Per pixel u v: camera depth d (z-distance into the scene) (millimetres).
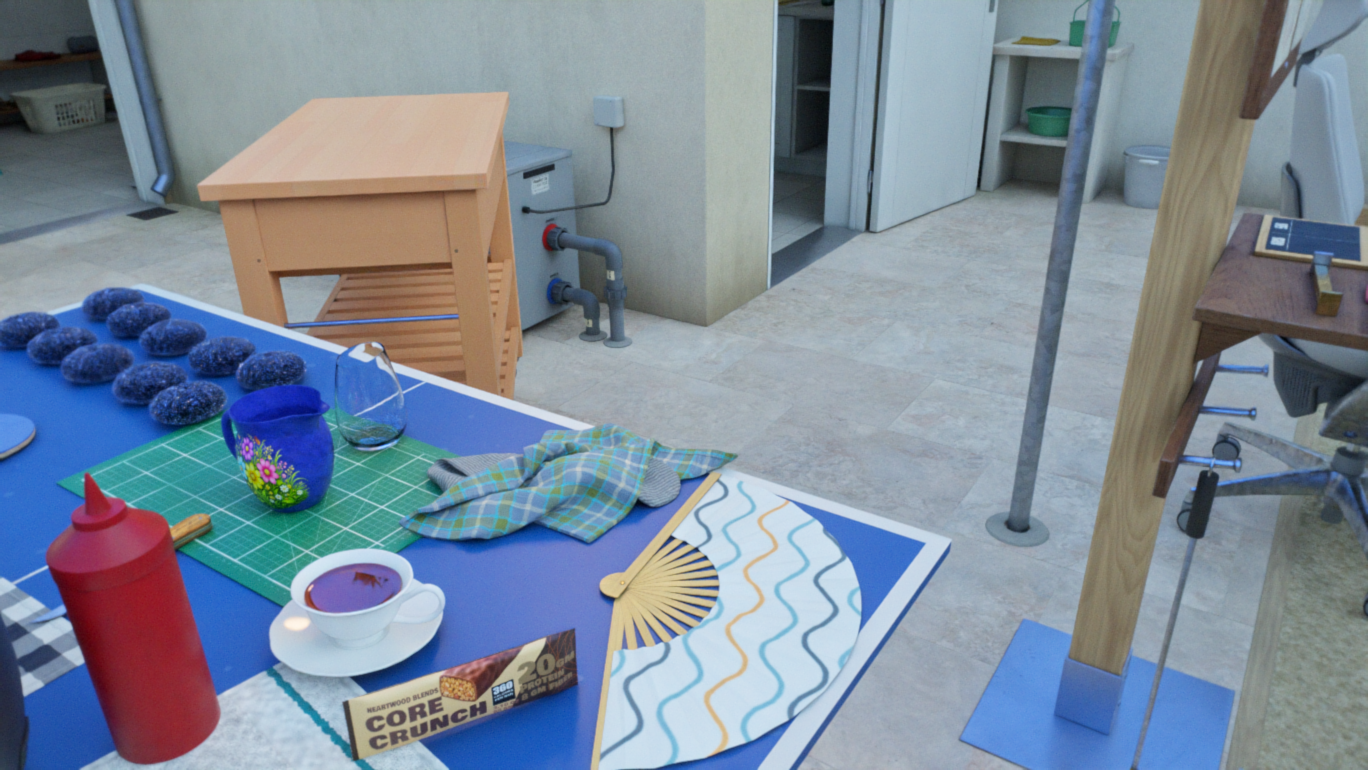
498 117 2462
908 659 1960
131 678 721
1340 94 2147
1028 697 1851
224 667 862
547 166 3326
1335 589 2137
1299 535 2322
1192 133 1336
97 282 4111
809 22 5324
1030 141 4997
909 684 1896
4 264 4351
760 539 1018
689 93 3231
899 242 4429
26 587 971
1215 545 2292
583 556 1003
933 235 4516
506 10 3527
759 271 3803
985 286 3894
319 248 1981
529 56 3547
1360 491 2199
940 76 4532
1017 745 1745
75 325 1607
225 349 1414
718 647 869
